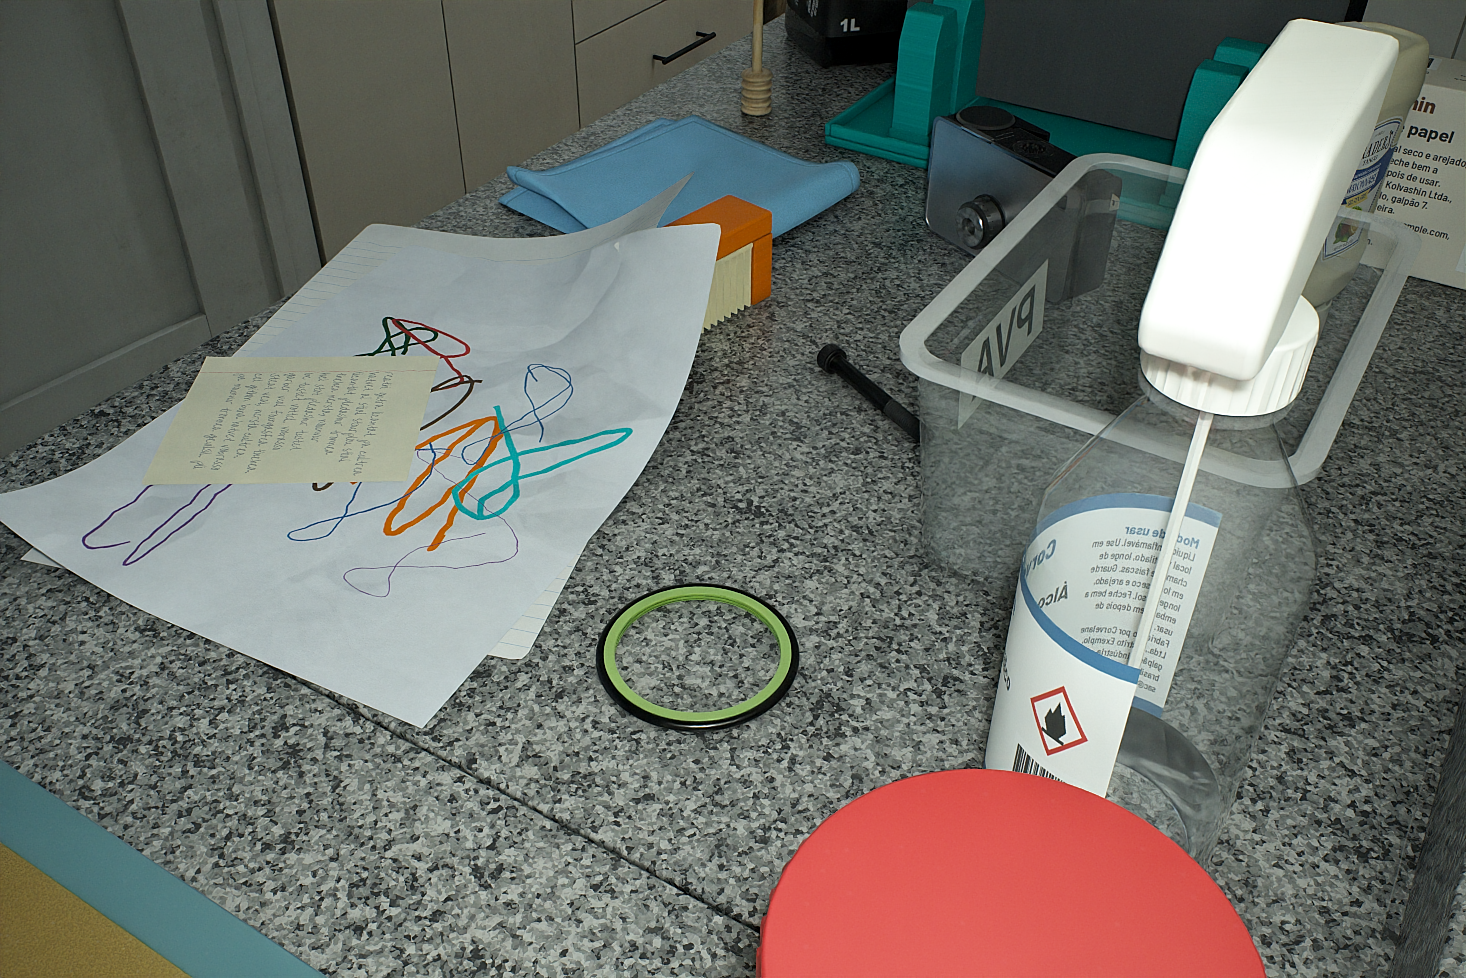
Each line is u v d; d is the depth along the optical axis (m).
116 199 1.739
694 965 0.386
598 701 0.466
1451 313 0.677
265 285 1.964
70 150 1.665
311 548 0.527
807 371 0.631
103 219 1.735
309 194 2.041
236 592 0.507
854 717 0.461
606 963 0.386
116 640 0.488
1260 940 0.393
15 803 0.425
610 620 0.493
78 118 1.657
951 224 0.725
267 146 1.937
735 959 0.387
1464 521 0.547
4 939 0.385
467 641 0.487
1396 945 0.389
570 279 0.661
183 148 1.772
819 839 0.275
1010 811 0.280
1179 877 0.268
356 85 2.037
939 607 0.504
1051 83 0.827
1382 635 0.494
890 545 0.533
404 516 0.543
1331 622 0.499
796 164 0.784
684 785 0.437
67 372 1.780
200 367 0.631
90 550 0.521
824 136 0.844
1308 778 0.441
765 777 0.440
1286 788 0.438
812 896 0.264
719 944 0.391
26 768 0.441
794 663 0.476
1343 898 0.405
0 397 1.718
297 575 0.514
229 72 1.834
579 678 0.474
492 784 0.439
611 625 0.490
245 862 0.412
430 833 0.421
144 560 0.521
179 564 0.519
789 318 0.669
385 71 2.079
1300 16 0.735
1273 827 0.425
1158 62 0.787
